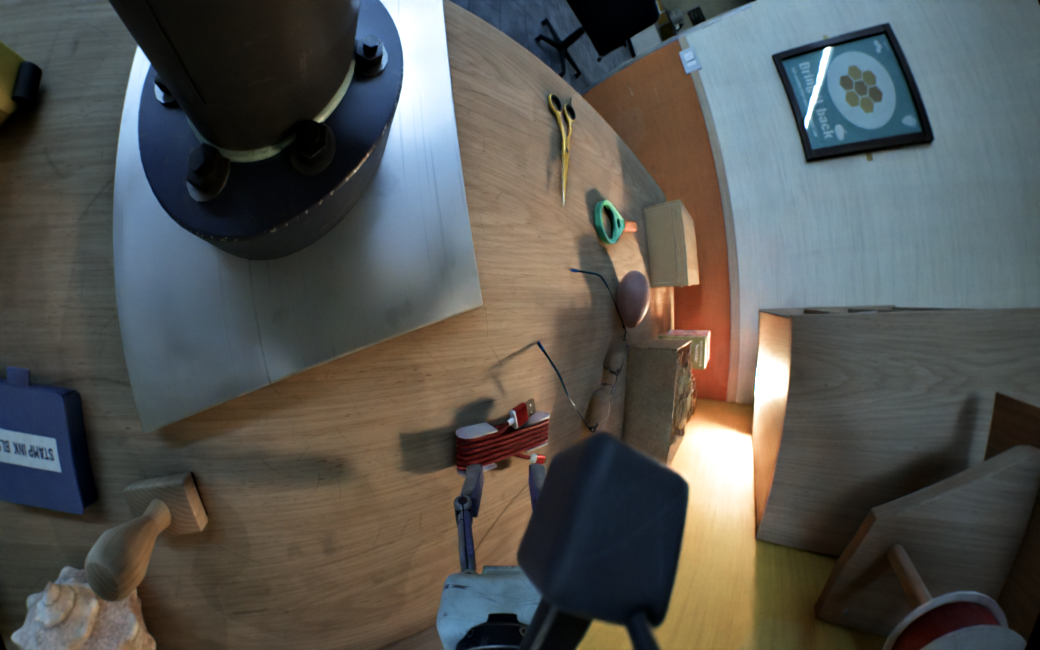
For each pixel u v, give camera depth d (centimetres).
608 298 36.3
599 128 37.8
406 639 13.2
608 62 264.8
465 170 20.4
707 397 70.6
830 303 32.4
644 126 87.7
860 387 8.4
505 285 23.2
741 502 24.8
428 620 15.4
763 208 51.3
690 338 47.5
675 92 72.7
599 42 135.1
